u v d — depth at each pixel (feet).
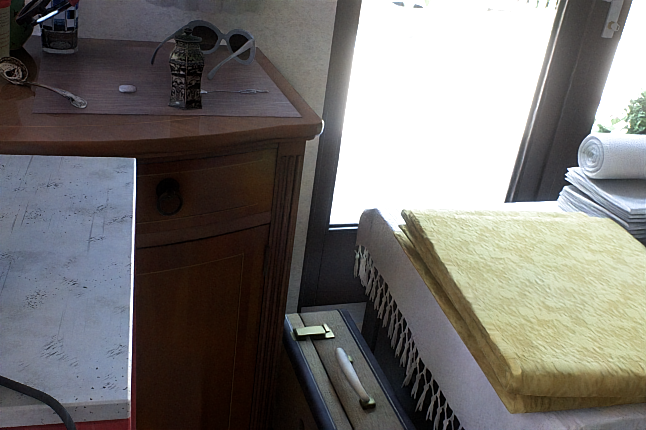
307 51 4.770
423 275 4.255
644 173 5.080
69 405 1.325
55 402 1.304
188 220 3.200
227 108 3.300
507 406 3.258
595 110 6.628
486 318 3.503
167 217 3.135
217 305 3.547
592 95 6.520
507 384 3.132
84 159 2.358
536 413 3.289
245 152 3.222
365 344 4.667
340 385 4.263
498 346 3.292
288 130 3.210
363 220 5.172
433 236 4.265
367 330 5.493
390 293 4.807
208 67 3.913
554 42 6.144
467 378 3.835
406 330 4.575
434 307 4.223
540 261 4.186
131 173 2.304
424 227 4.355
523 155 6.636
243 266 3.538
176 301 3.381
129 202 2.113
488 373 3.462
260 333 3.847
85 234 1.906
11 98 3.055
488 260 4.108
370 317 5.425
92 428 1.364
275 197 3.461
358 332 4.781
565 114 6.478
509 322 3.509
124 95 3.280
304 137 3.302
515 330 3.445
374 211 5.103
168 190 3.027
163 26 4.388
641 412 3.358
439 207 5.229
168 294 3.337
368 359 4.522
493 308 3.609
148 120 3.024
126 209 2.069
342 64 5.570
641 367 3.264
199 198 3.181
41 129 2.775
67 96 3.052
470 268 3.978
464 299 3.688
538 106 6.396
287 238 3.610
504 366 3.213
